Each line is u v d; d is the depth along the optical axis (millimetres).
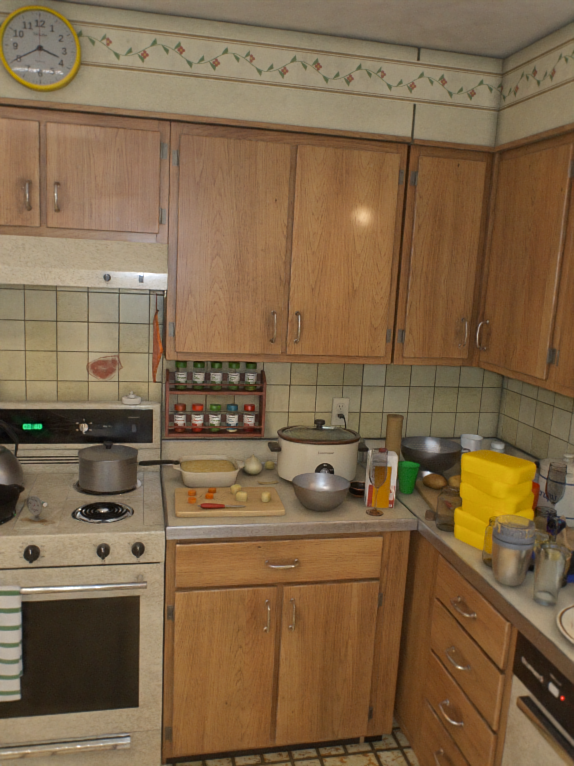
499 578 1704
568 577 1768
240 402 2593
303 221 2200
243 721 2172
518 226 2153
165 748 2148
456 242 2327
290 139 2157
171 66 2016
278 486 2390
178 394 2535
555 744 1414
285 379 2613
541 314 2024
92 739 2038
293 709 2203
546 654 1460
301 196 2183
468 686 1842
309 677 2193
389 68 2156
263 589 2097
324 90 2125
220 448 2600
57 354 2415
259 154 2130
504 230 2237
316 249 2227
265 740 2203
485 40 2068
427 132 2223
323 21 1984
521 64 2124
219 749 2173
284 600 2120
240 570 2068
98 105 1994
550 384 2002
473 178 2297
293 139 2159
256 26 2047
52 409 2385
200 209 2123
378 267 2284
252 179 2140
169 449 2558
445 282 2347
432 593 2115
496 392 2822
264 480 2448
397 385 2720
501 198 2257
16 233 2036
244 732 2180
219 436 2522
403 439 2673
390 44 2143
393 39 2107
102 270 1963
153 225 2102
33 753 1978
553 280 1966
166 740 2143
